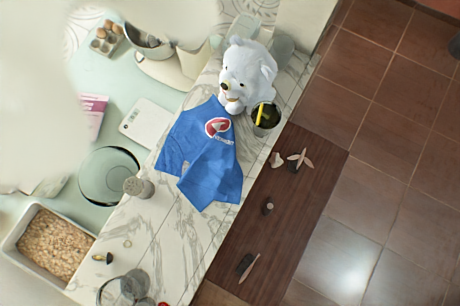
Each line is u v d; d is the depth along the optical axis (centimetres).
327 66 207.4
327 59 208.6
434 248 180.2
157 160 91.3
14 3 10.7
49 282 100.1
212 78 97.8
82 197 111.0
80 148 12.9
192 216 87.7
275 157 119.3
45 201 110.6
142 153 114.9
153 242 86.0
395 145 194.7
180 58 107.3
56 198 110.9
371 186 188.5
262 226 117.7
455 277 176.5
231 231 117.2
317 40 90.8
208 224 87.2
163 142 92.8
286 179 122.0
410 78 205.7
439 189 188.3
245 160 91.6
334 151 124.7
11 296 97.1
